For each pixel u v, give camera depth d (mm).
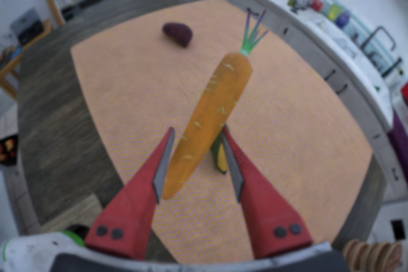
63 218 322
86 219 334
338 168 467
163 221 370
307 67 666
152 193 71
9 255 86
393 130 525
